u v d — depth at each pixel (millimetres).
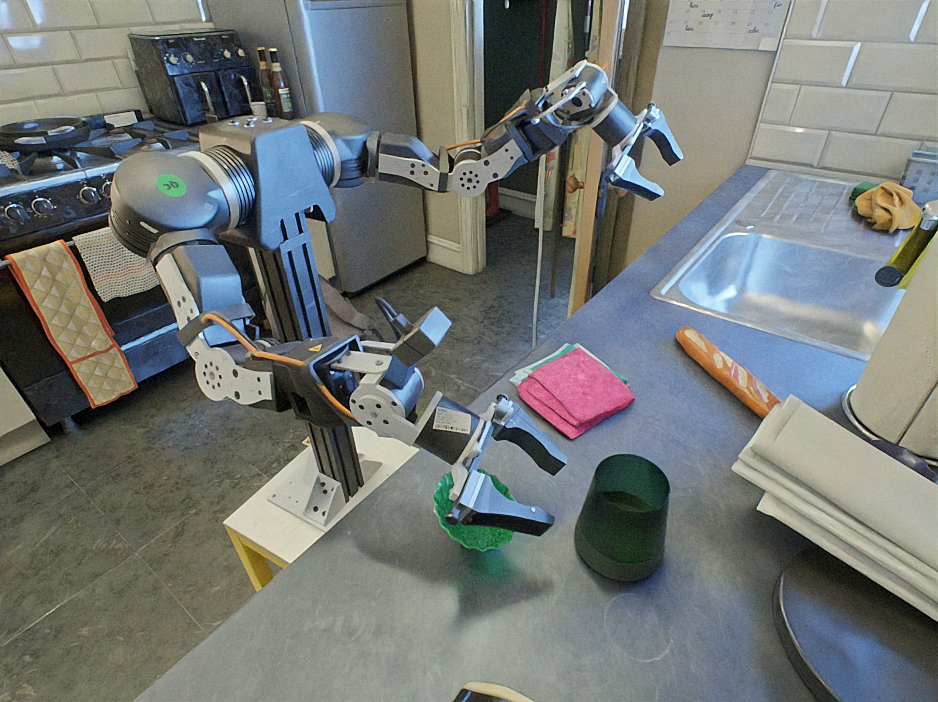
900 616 457
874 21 1301
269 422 2002
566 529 553
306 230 797
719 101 1590
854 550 478
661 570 514
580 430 665
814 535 482
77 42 2019
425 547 538
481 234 2895
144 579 1482
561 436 666
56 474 1805
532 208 3639
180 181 606
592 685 431
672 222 1855
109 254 1751
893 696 407
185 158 629
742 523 557
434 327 451
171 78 2011
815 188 1436
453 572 514
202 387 591
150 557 1538
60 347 1737
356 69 2261
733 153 1634
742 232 1199
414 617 479
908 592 452
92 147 1801
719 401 717
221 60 2151
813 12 1361
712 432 668
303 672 442
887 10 1279
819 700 421
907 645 437
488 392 739
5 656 1321
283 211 718
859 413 671
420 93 2610
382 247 2751
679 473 614
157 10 2186
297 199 734
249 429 1972
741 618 475
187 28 2293
